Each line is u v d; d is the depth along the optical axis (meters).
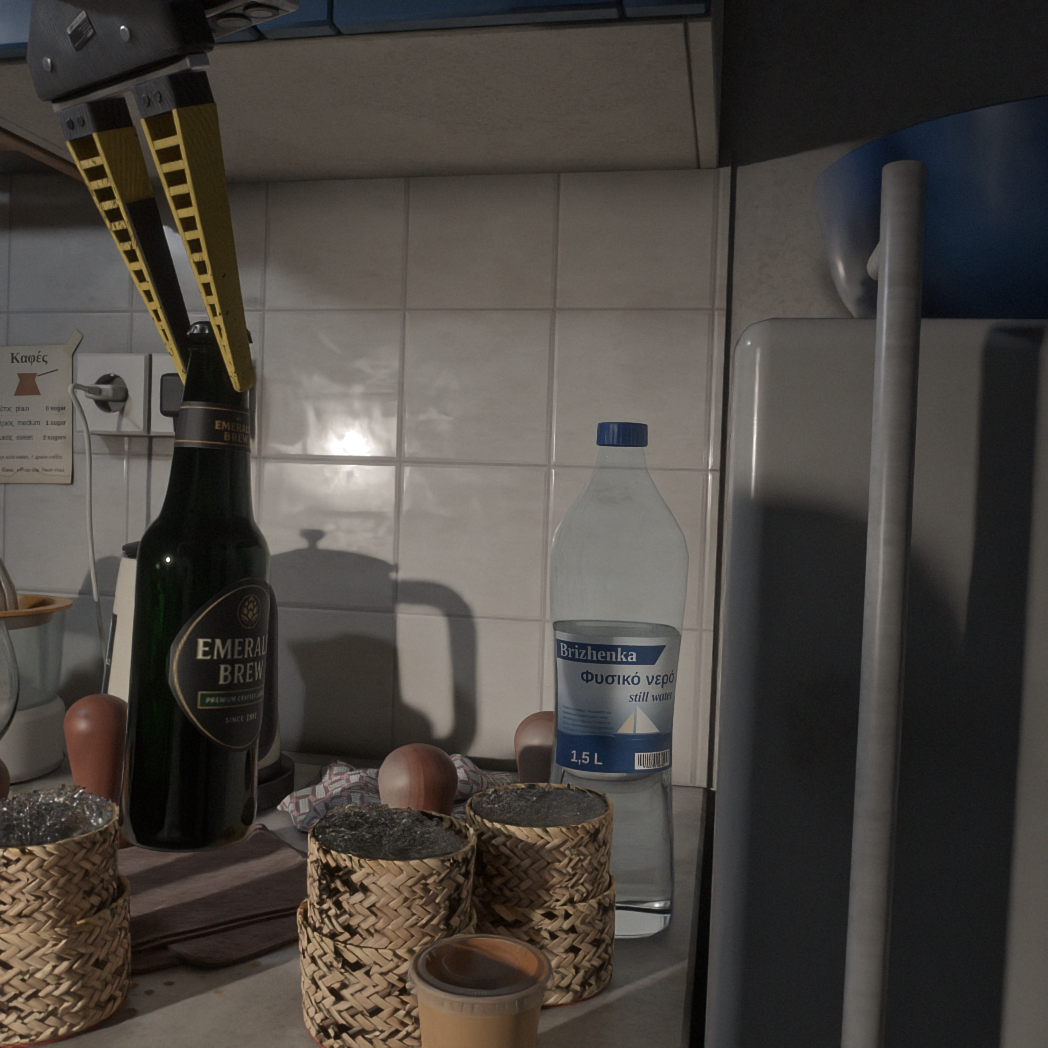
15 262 1.086
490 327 0.986
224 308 0.431
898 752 0.285
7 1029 0.476
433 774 0.604
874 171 0.436
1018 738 0.317
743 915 0.336
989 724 0.319
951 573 0.320
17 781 0.888
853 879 0.289
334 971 0.483
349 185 1.009
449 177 0.989
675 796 0.930
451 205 0.990
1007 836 0.319
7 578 0.933
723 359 0.943
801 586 0.329
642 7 0.636
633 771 0.614
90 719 0.710
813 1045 0.332
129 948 0.532
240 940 0.593
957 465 0.318
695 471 0.951
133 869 0.686
